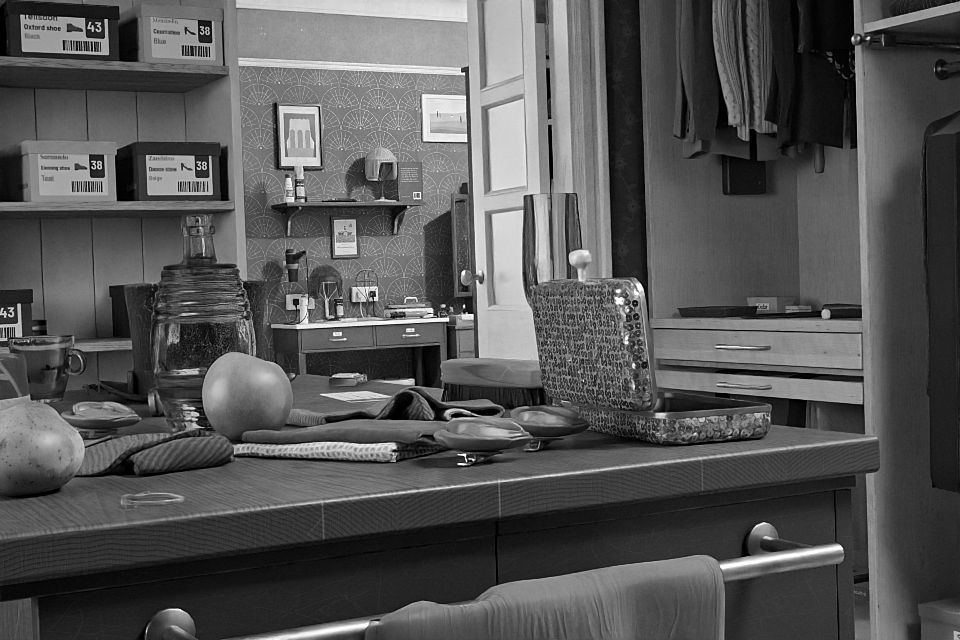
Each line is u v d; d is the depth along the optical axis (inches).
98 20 125.23
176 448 42.50
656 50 168.58
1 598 33.21
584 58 165.56
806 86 151.76
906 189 140.57
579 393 47.54
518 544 40.02
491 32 182.30
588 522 41.06
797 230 179.30
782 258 178.18
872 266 138.50
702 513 43.12
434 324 346.99
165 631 34.78
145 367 70.32
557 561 40.64
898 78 139.90
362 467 42.29
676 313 170.38
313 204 338.45
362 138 355.40
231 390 49.23
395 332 341.95
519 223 177.08
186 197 129.76
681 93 163.97
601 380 45.80
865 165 137.93
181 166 129.52
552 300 48.43
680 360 165.81
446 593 38.93
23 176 124.89
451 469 41.16
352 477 40.20
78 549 33.46
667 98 169.42
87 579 34.16
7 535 32.77
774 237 177.52
